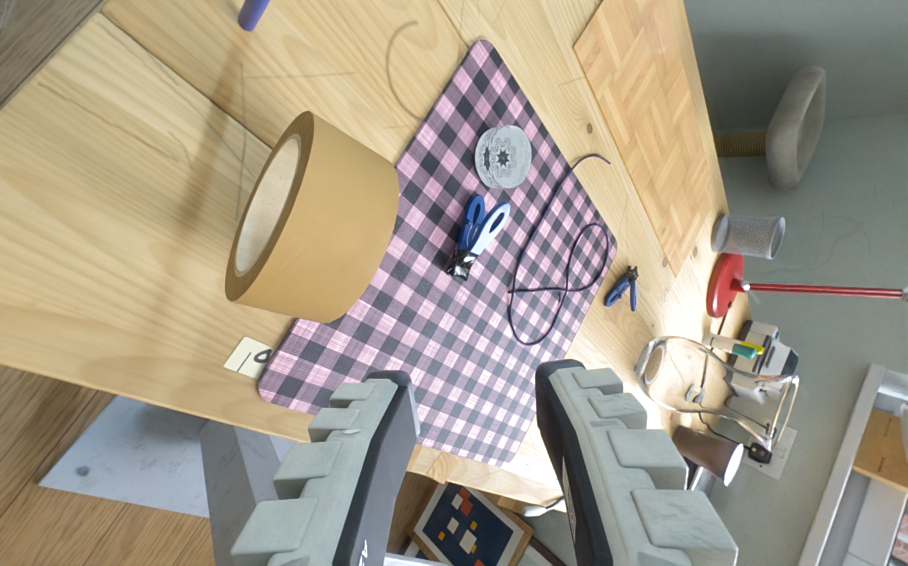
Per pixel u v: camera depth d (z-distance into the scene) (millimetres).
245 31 216
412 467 374
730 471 804
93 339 204
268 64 226
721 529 53
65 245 189
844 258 1156
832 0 1115
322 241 163
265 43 223
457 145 321
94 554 846
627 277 548
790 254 1253
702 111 606
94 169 190
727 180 1532
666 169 566
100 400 793
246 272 176
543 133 384
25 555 773
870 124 1306
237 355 250
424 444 375
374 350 314
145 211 206
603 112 438
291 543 58
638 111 483
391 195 186
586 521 58
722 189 736
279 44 228
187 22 200
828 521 890
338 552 58
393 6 265
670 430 863
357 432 81
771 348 990
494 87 332
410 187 302
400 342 329
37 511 769
